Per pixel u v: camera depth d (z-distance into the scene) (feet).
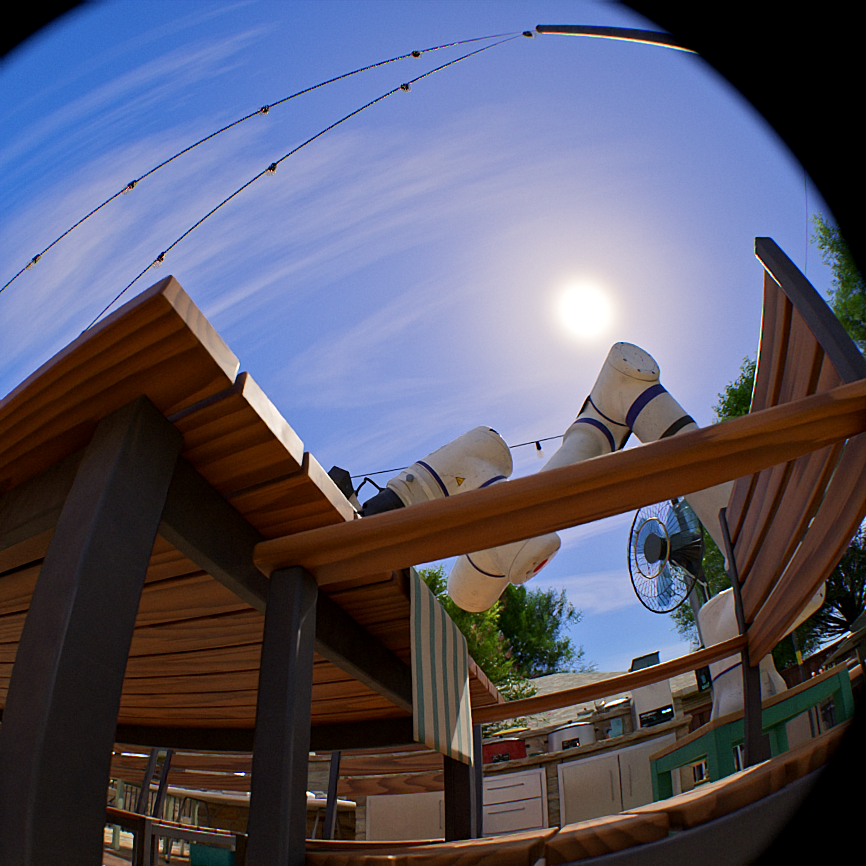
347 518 1.478
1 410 1.117
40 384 1.055
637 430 3.207
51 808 0.553
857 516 0.829
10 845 0.483
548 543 2.249
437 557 1.149
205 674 2.595
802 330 1.040
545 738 10.835
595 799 7.755
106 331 0.955
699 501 2.758
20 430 1.174
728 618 2.596
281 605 1.122
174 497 1.178
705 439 0.860
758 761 1.494
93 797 0.639
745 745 1.624
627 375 3.170
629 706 10.195
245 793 10.819
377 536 1.095
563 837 0.709
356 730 3.235
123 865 7.654
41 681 0.670
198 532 1.229
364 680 1.947
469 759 1.905
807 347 1.033
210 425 1.172
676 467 0.896
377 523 1.103
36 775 0.561
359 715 3.125
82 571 0.804
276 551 1.176
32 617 0.787
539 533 1.075
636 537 5.251
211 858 10.651
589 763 8.311
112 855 8.837
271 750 0.910
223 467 1.285
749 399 34.442
